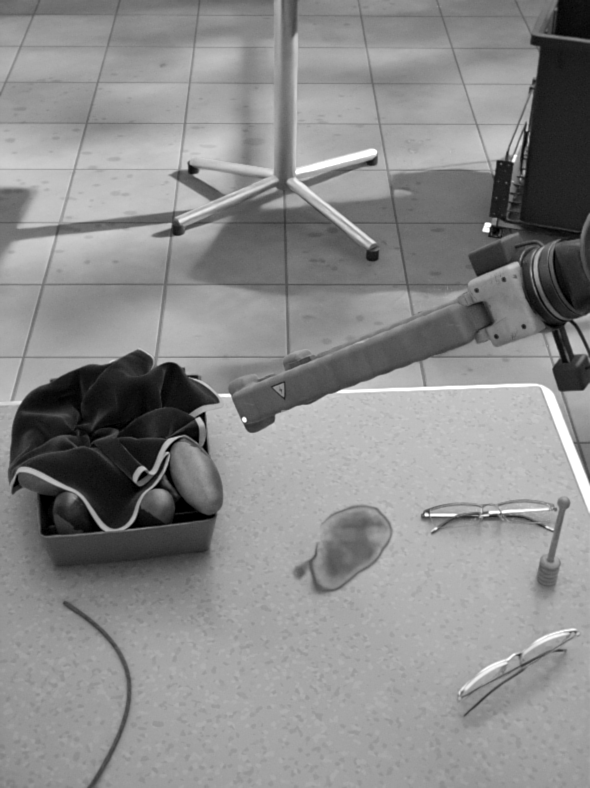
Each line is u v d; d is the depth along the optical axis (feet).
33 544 3.898
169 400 4.045
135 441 3.800
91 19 13.954
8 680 3.463
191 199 10.581
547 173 9.719
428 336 3.131
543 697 3.438
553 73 9.179
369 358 3.271
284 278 9.575
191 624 3.638
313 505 4.060
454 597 3.738
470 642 3.596
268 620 3.654
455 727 3.353
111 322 9.057
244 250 9.908
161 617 3.658
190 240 10.024
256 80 12.635
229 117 11.914
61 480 3.643
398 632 3.623
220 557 3.862
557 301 2.955
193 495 3.621
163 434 3.825
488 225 10.273
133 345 8.825
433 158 11.264
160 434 3.826
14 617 3.651
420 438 4.346
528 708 3.407
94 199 10.560
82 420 4.098
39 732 3.323
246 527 3.972
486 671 3.382
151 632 3.611
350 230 9.856
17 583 3.762
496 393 4.562
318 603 3.711
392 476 4.181
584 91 9.190
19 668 3.497
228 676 3.484
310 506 4.056
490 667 3.522
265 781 3.208
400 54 13.240
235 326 9.035
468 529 3.977
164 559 3.852
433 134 11.668
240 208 10.465
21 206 10.445
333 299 9.344
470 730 3.345
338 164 10.740
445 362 8.706
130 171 10.984
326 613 3.679
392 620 3.660
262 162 11.157
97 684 3.455
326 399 4.520
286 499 4.081
